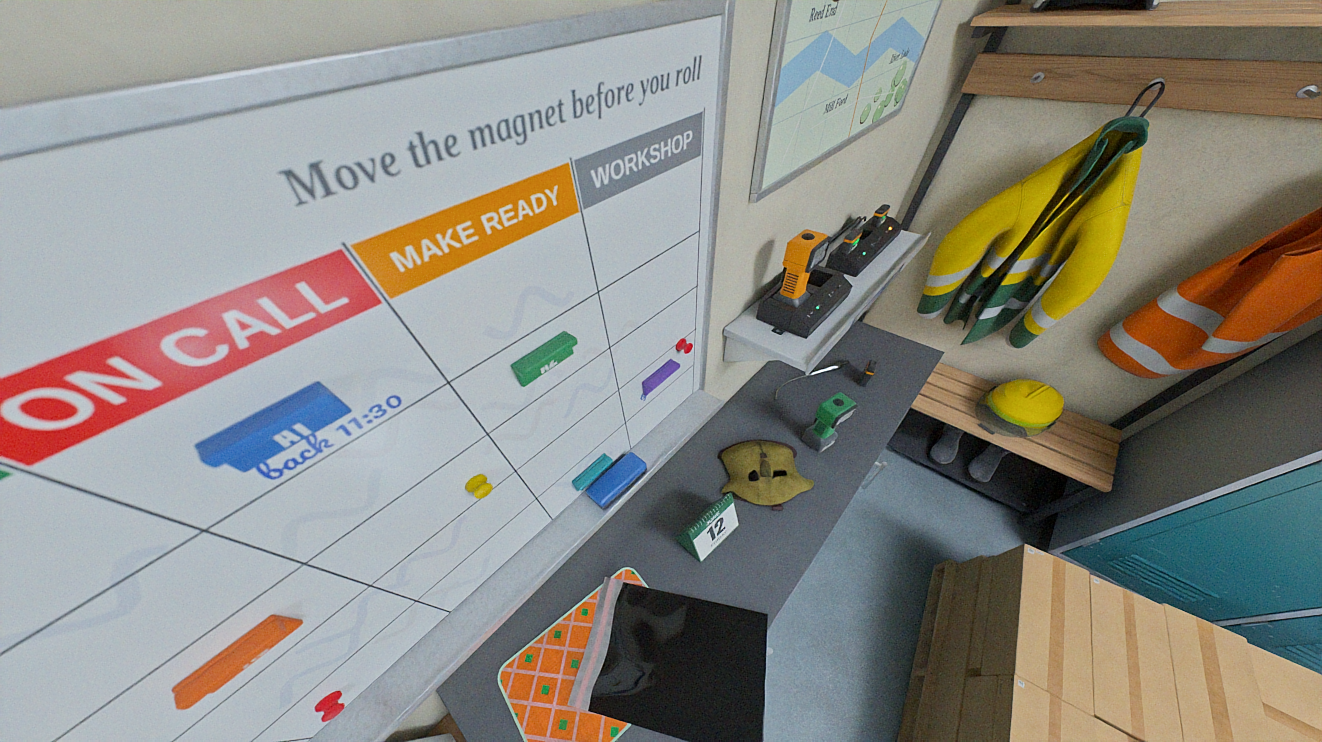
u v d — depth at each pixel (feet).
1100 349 4.435
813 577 5.266
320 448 1.065
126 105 0.576
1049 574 3.714
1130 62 3.178
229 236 0.733
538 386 1.592
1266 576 3.596
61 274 0.619
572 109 1.096
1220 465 3.537
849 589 5.140
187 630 1.053
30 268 0.596
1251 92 2.923
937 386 5.627
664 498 3.158
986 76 3.735
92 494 0.777
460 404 1.343
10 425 0.658
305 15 0.698
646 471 2.484
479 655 2.502
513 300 1.283
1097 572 4.729
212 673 1.116
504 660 2.475
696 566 2.786
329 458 1.098
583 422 1.986
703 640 2.453
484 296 1.196
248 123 0.680
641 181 1.429
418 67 0.796
